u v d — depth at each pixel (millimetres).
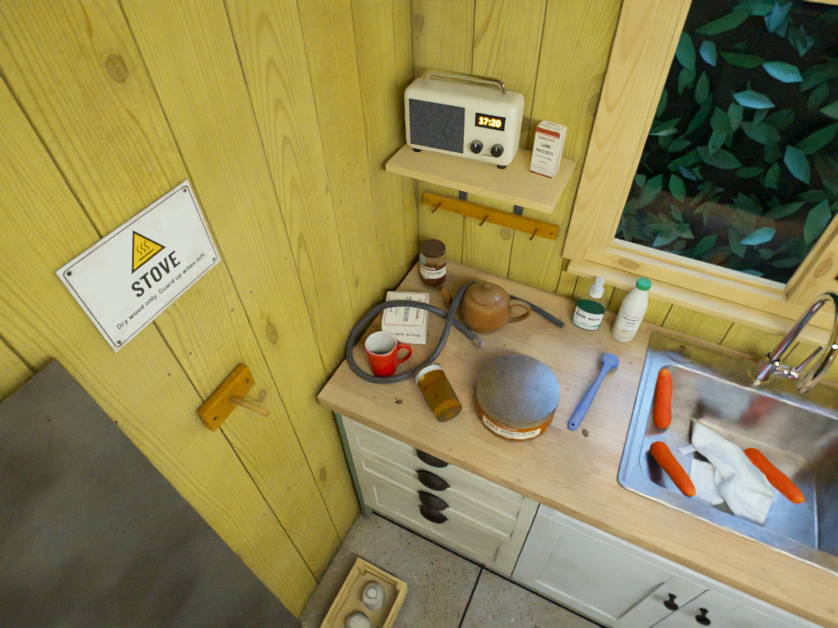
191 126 679
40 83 498
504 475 1096
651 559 1125
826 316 1149
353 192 1126
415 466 1385
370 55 1014
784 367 1197
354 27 936
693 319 1317
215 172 744
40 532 625
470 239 1478
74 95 531
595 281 1263
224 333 879
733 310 1215
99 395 682
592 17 953
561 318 1405
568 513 1065
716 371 1272
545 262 1411
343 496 1704
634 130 1064
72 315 609
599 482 1082
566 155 1167
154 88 614
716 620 1206
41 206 537
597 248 1307
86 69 534
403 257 1514
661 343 1337
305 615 1700
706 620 1151
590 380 1262
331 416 1405
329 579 1777
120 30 553
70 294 599
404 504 1641
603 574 1316
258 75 759
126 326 682
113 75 562
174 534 875
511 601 1722
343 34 913
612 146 1090
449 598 1731
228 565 1080
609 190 1182
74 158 552
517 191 1082
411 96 1088
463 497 1362
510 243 1421
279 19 761
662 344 1334
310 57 852
